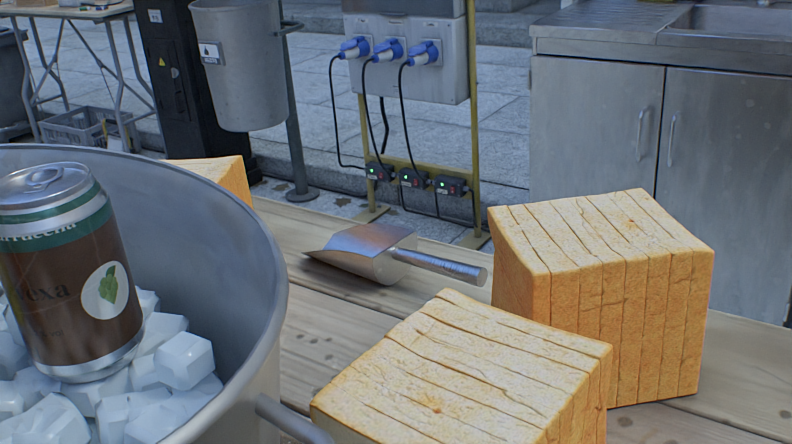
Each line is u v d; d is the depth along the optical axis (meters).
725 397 0.488
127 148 3.282
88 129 3.406
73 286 0.365
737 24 1.746
